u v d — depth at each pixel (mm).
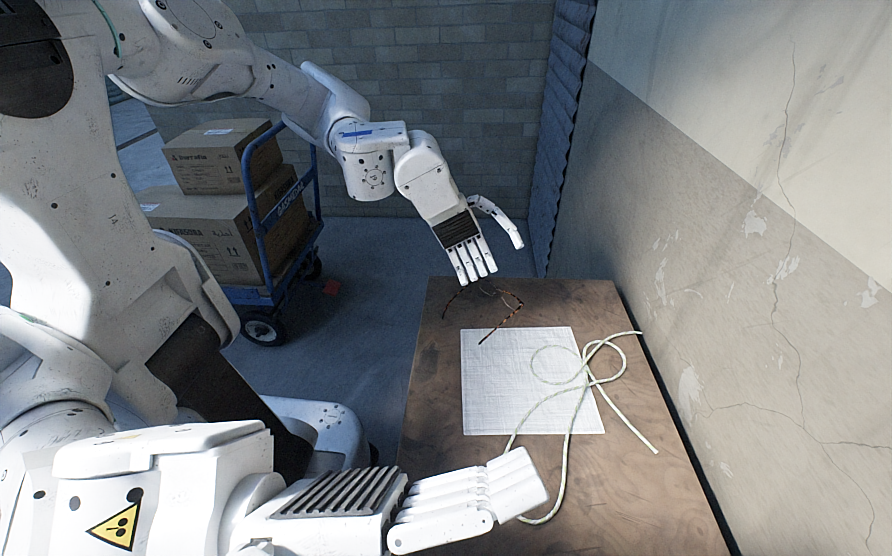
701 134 618
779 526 444
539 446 601
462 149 2371
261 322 1686
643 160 831
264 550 179
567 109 1491
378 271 2237
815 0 413
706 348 591
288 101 674
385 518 197
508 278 937
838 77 385
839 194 381
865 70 358
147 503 213
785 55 452
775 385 455
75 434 301
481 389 687
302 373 1670
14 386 359
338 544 185
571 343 764
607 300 862
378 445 1398
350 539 185
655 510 524
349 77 2153
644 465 572
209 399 636
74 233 398
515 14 1896
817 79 409
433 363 737
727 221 549
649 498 536
